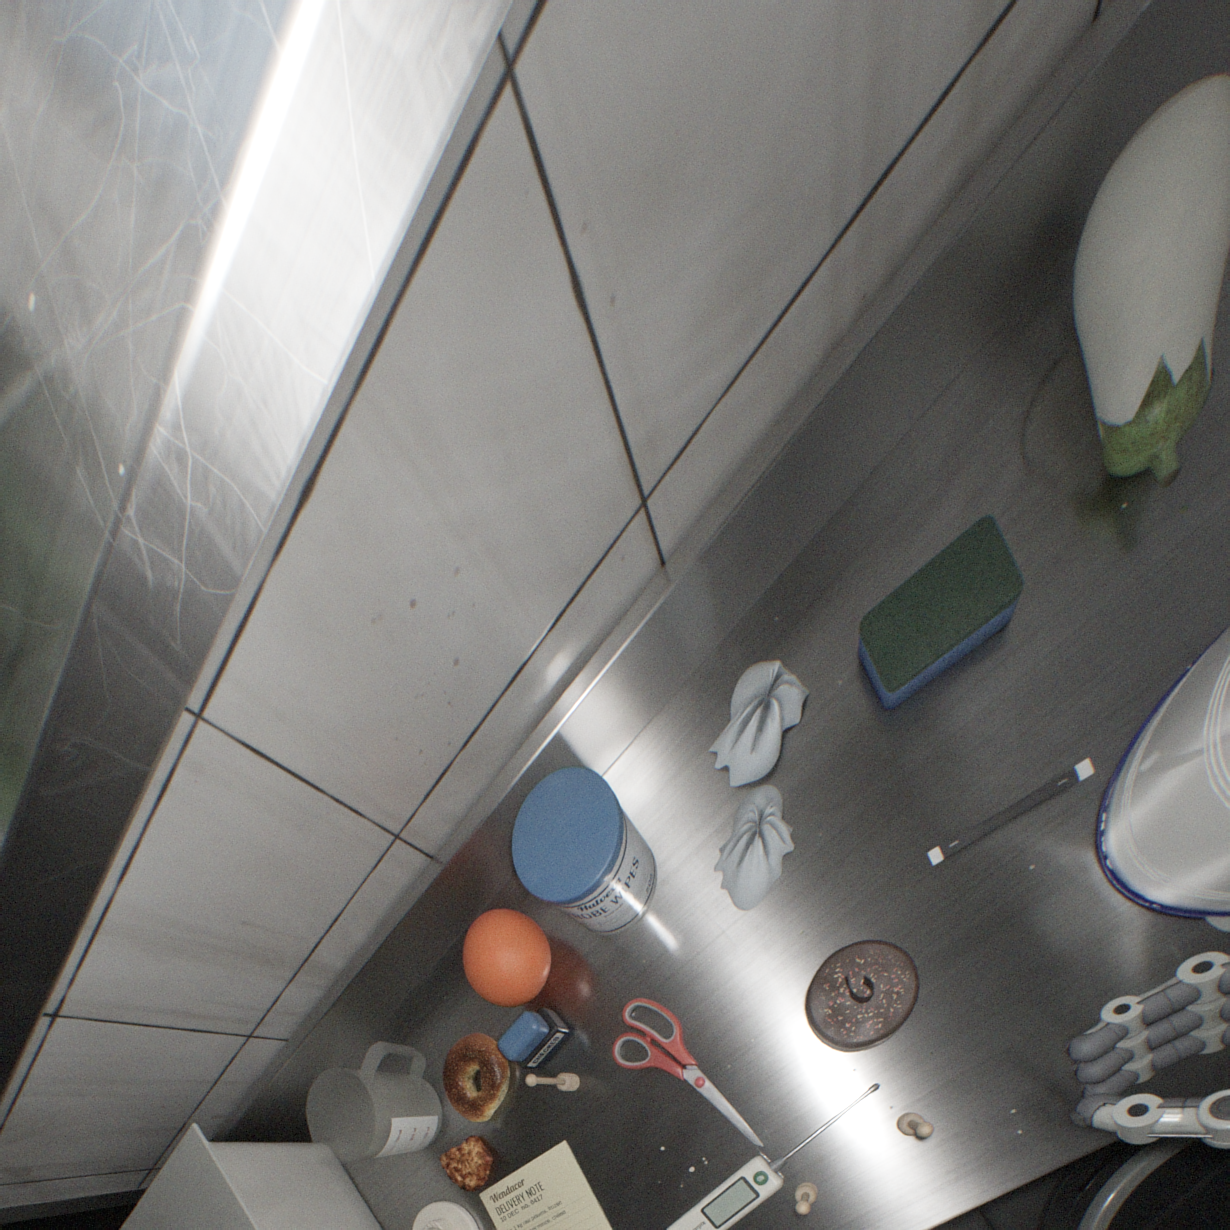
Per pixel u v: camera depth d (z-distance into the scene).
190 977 0.570
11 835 0.148
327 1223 0.779
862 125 0.312
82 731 0.137
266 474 0.117
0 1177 0.674
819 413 0.407
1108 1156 0.995
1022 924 0.482
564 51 0.245
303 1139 0.900
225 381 0.104
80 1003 0.526
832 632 0.500
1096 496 0.420
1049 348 0.416
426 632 0.413
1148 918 0.449
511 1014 0.703
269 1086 0.774
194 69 0.088
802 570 0.501
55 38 0.098
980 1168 0.527
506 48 0.237
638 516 0.423
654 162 0.284
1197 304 0.352
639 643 0.490
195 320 0.098
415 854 0.590
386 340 0.287
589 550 0.425
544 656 0.479
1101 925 0.461
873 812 0.511
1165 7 0.319
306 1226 0.747
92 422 0.110
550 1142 0.713
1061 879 0.466
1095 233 0.361
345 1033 0.763
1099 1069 0.422
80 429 0.112
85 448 0.112
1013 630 0.451
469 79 0.092
